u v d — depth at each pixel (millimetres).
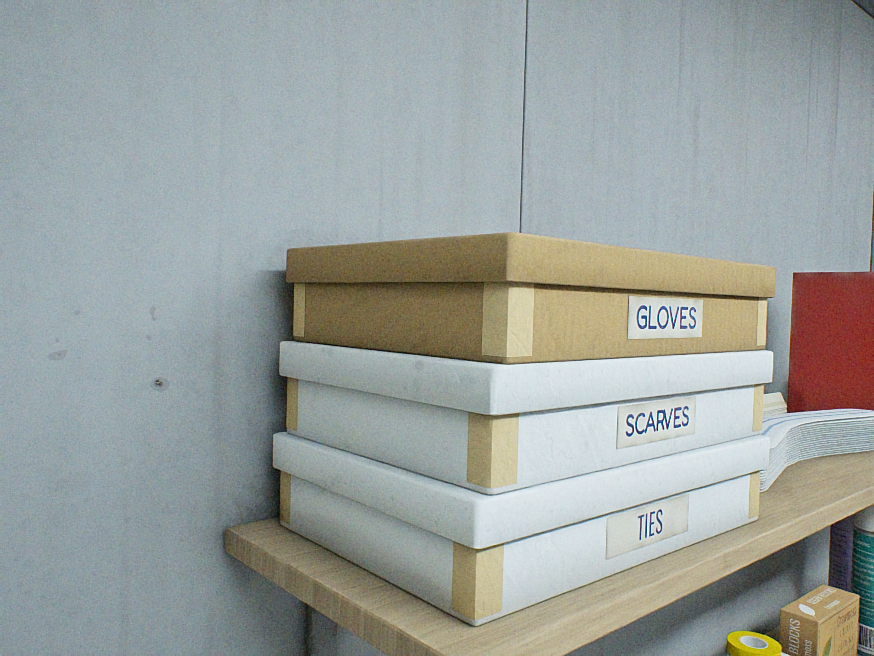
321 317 466
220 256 485
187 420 474
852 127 1245
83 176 426
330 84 537
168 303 462
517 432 357
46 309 415
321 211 536
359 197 559
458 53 622
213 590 491
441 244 374
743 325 520
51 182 414
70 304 424
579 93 736
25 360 409
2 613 407
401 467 399
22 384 409
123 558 450
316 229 534
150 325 455
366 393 423
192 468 478
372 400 419
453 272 367
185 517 476
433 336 385
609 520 414
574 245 372
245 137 493
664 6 835
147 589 461
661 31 833
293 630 535
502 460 350
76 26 420
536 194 698
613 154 780
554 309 370
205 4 471
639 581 413
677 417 459
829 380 951
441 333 381
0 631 406
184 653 479
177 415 469
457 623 352
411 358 385
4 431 404
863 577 1004
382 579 405
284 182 515
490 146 653
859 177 1277
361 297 434
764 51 1010
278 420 519
